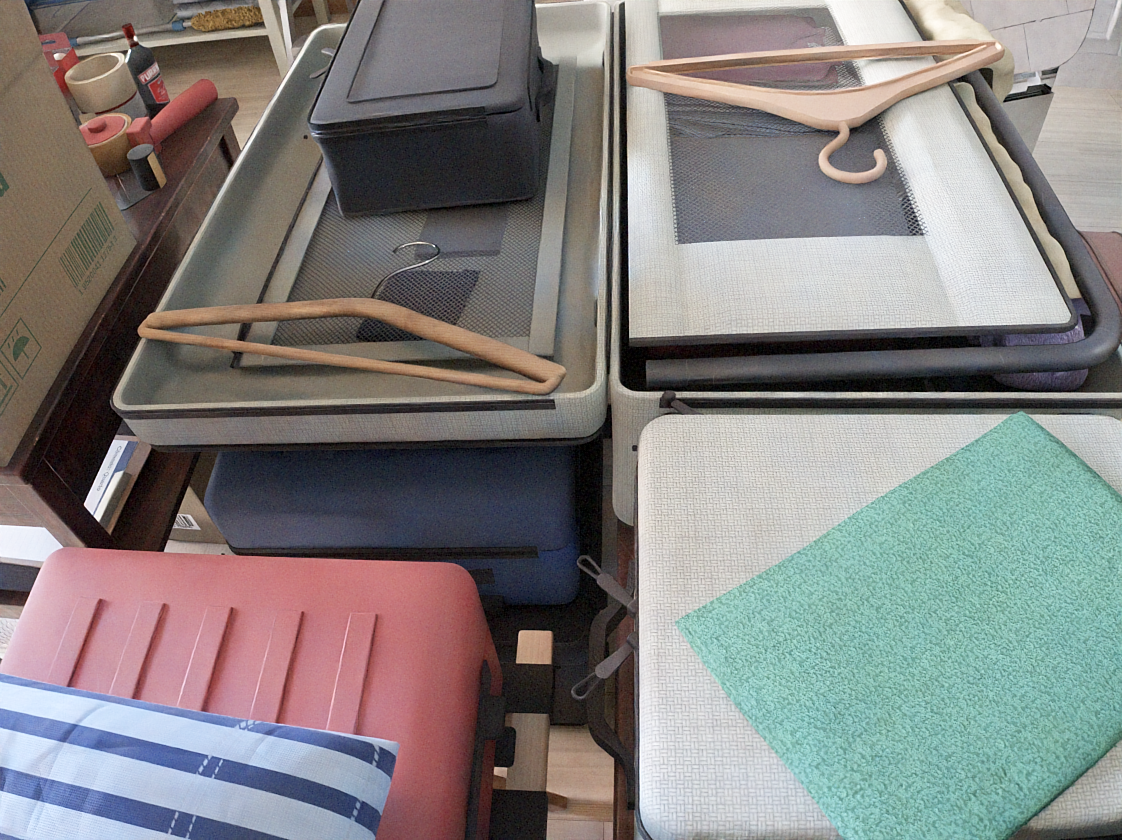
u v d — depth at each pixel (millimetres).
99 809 343
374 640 547
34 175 767
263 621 560
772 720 433
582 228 897
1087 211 1936
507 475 836
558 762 1175
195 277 852
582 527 1042
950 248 686
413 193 894
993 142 805
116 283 910
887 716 430
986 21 1294
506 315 821
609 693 1239
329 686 527
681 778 426
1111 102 2278
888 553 493
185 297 832
